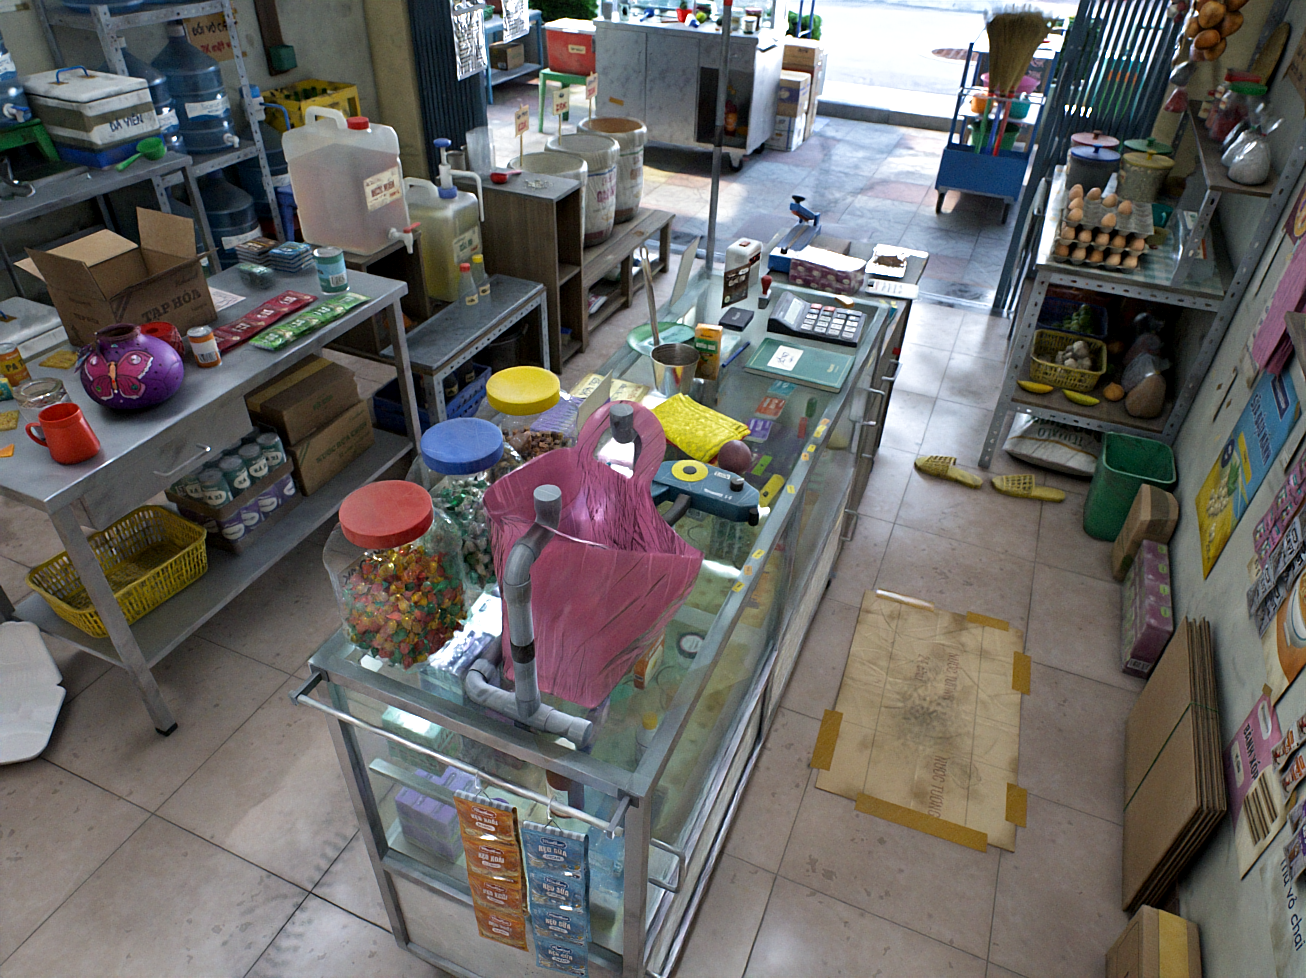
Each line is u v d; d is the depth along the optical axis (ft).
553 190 10.655
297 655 7.762
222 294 7.896
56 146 10.209
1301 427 5.999
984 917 6.049
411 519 3.472
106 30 10.240
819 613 8.378
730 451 4.882
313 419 8.269
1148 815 6.145
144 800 6.575
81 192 9.575
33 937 5.752
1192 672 6.227
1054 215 10.078
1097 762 7.105
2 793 6.587
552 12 25.177
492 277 10.985
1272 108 9.256
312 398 8.178
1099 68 11.659
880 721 7.353
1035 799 6.811
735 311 6.619
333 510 8.309
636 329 6.316
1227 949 4.968
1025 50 15.210
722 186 18.507
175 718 7.181
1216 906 5.258
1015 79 15.850
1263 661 5.580
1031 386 9.881
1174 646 6.707
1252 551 6.292
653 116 19.190
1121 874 6.333
